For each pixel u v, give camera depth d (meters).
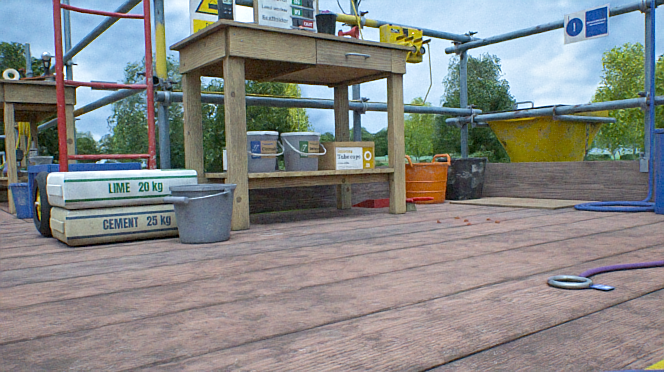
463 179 3.419
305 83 2.881
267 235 1.971
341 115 2.969
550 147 3.477
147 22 2.200
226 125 2.140
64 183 1.748
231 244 1.771
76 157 2.074
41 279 1.278
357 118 3.306
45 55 3.665
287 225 2.276
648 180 2.868
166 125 2.613
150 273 1.313
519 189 3.498
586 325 0.818
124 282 1.216
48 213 2.018
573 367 0.656
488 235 1.815
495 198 3.357
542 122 3.441
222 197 1.812
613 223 2.048
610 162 3.023
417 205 3.140
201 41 2.266
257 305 0.987
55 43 2.009
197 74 2.481
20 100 3.316
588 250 1.474
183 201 1.744
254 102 2.827
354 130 3.316
